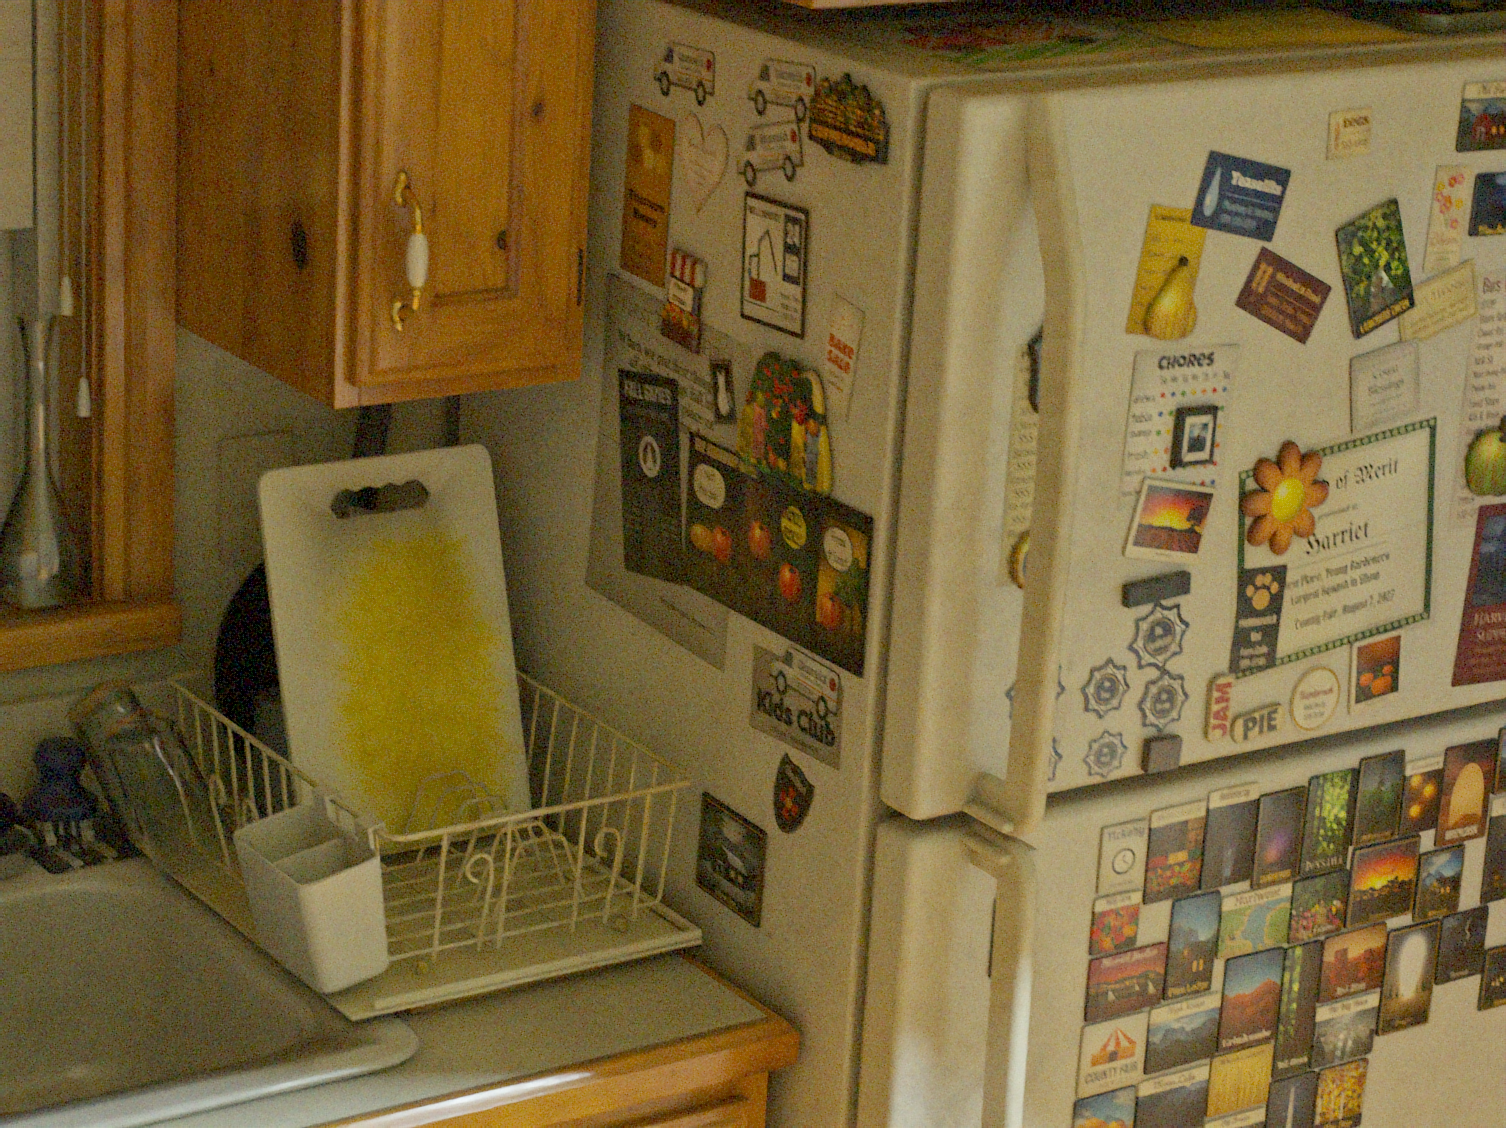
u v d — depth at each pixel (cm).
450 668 319.0
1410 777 312.3
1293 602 298.7
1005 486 277.8
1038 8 304.2
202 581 328.7
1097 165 273.9
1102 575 286.1
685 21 294.6
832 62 278.5
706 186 294.9
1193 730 296.5
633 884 318.7
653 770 308.3
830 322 282.9
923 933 286.2
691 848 310.0
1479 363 303.0
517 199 297.1
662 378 304.1
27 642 315.5
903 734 282.0
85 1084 316.9
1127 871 296.4
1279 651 299.4
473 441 332.3
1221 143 280.2
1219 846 301.6
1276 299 288.0
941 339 271.5
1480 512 308.1
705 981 304.0
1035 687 276.9
